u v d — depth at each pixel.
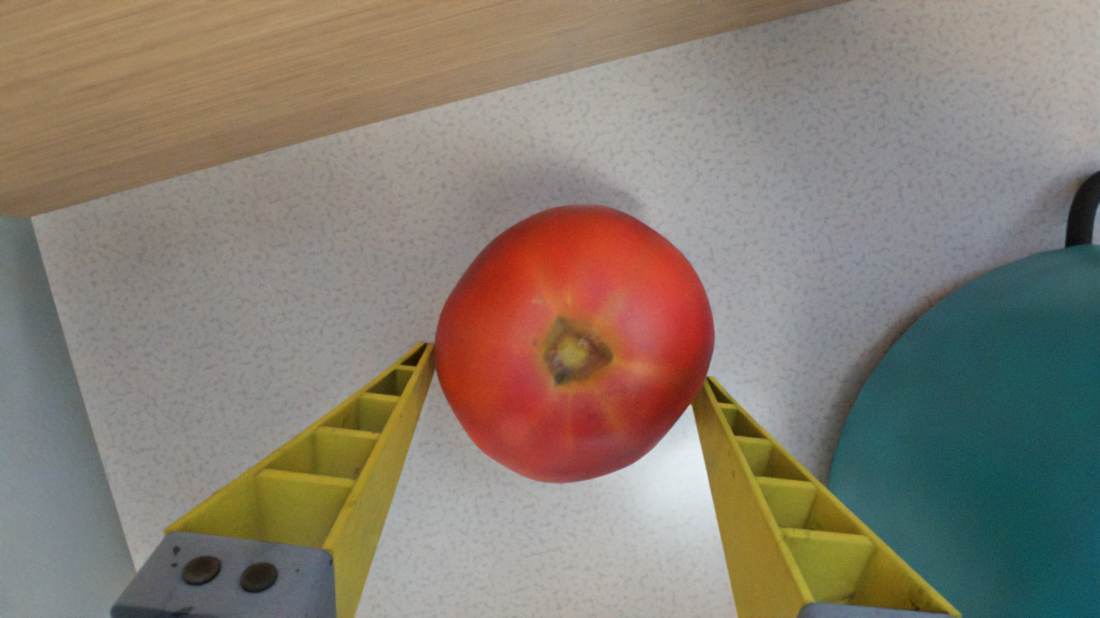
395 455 0.121
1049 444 0.109
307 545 0.105
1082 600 0.094
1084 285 0.134
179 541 0.083
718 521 0.128
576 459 0.133
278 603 0.077
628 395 0.129
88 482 0.207
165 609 0.074
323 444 0.114
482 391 0.130
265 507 0.102
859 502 0.155
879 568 0.101
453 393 0.136
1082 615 0.093
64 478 0.198
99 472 0.213
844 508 0.110
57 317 0.211
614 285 0.127
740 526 0.115
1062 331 0.125
